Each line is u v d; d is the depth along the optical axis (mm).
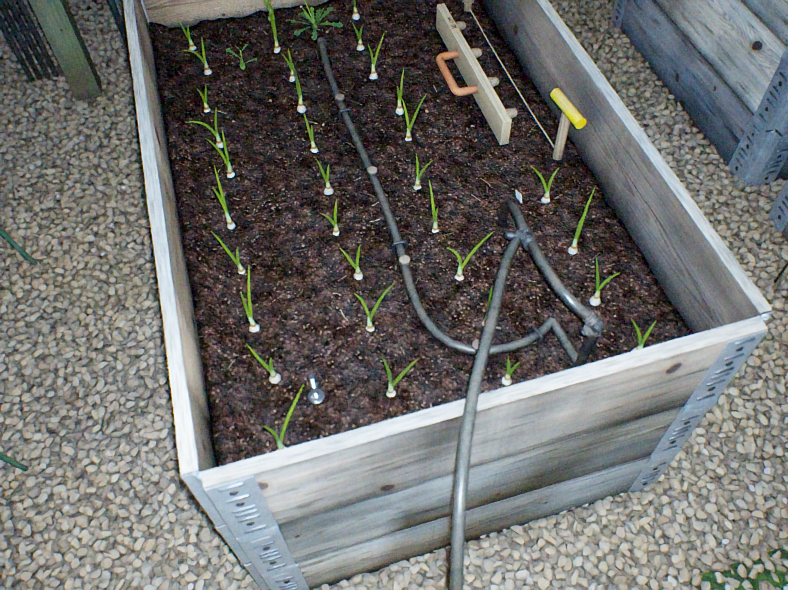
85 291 1740
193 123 1457
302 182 1368
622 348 1148
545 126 1444
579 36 2256
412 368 1128
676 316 1170
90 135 2063
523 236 1096
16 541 1375
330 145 1428
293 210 1322
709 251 1056
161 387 1580
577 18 2321
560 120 1313
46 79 2192
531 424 991
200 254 1240
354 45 1616
